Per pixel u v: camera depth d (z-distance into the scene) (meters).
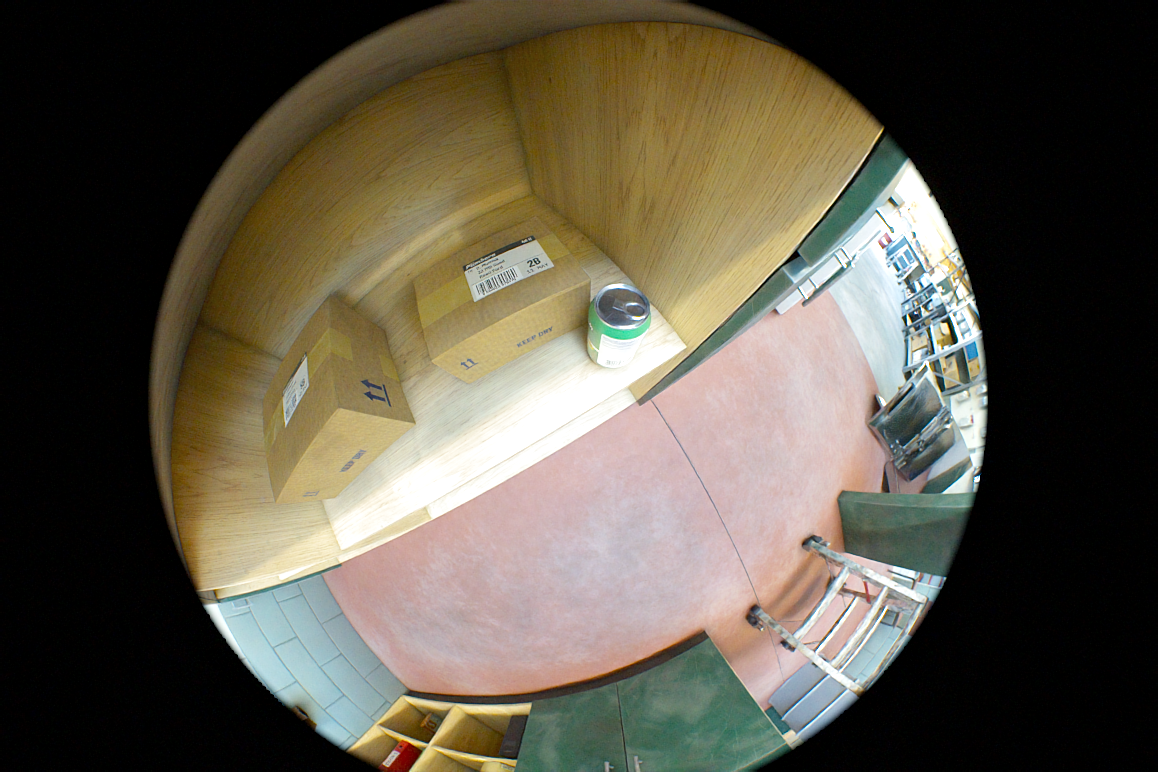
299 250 0.184
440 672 0.548
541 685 0.541
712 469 0.729
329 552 0.245
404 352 0.348
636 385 0.619
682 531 0.692
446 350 0.230
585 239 0.372
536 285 0.239
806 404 0.739
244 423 0.156
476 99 0.148
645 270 0.298
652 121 0.103
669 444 0.760
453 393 0.326
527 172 0.359
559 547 0.711
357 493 0.302
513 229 0.264
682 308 0.279
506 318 0.234
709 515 0.695
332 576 0.676
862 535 0.403
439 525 0.743
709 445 0.748
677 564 0.665
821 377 0.755
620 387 0.313
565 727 0.261
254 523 0.107
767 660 0.418
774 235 0.106
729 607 0.586
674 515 0.708
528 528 0.730
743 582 0.609
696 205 0.152
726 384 0.787
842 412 0.705
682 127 0.090
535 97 0.148
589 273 0.354
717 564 0.647
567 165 0.253
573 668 0.570
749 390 0.775
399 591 0.675
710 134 0.079
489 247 0.259
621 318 0.212
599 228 0.321
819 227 0.066
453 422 0.317
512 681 0.549
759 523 0.663
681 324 0.302
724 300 0.203
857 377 0.728
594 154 0.196
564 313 0.280
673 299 0.284
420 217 0.331
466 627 0.637
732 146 0.075
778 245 0.108
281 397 0.189
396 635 0.604
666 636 0.586
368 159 0.150
